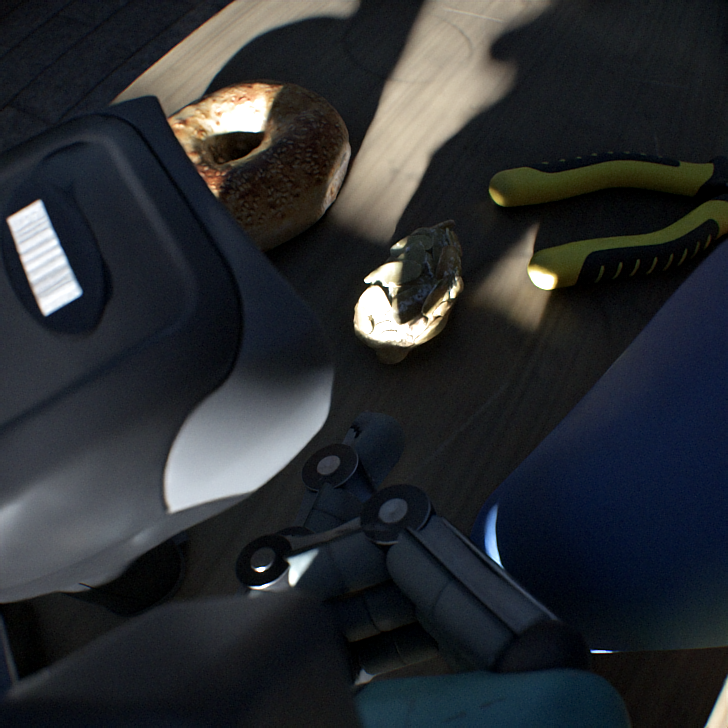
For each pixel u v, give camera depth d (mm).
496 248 278
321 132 263
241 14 347
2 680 165
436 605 104
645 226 289
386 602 130
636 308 269
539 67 336
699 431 73
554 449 136
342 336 256
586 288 271
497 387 250
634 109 327
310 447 236
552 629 90
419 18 350
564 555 123
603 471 102
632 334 263
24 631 186
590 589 116
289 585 121
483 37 345
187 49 331
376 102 314
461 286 245
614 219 290
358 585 121
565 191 281
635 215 292
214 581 214
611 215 291
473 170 297
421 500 121
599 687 81
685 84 345
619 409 99
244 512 225
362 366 251
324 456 169
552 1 372
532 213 288
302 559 120
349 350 254
